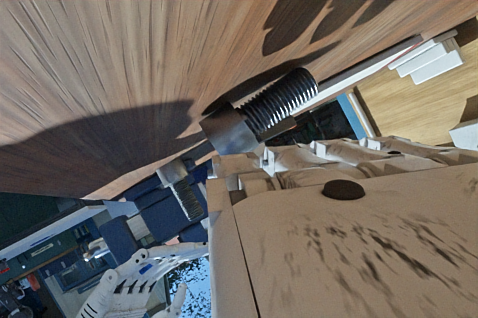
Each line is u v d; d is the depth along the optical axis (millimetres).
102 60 53
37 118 59
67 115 67
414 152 78
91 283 4190
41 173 98
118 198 368
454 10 211
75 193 172
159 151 190
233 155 90
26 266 2341
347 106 845
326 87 259
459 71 424
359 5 95
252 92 159
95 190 204
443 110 483
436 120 506
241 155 89
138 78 70
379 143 94
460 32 393
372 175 53
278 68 133
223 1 55
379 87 594
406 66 446
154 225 363
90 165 127
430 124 523
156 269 274
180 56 70
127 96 77
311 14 84
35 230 1739
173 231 369
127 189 319
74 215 1823
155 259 240
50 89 52
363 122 671
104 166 145
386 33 173
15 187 95
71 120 71
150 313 4255
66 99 59
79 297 4111
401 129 594
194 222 380
